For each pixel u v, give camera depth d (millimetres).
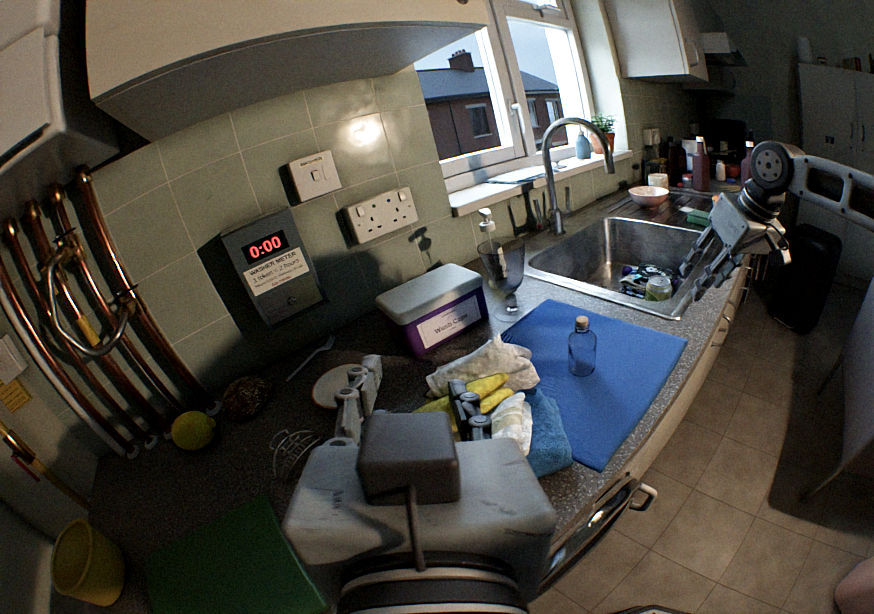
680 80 1168
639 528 792
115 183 326
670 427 828
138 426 381
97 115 215
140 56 142
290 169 521
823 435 737
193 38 171
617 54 1106
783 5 934
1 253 156
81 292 314
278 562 221
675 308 530
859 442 391
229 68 256
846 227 1286
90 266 323
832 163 183
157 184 386
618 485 502
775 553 456
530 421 345
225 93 333
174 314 463
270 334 607
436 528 78
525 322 599
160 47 152
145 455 367
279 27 223
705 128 2148
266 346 606
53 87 95
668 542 700
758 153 280
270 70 326
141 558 168
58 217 252
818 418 819
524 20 944
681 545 669
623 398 392
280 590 186
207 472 351
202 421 399
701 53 1029
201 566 189
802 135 1342
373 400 202
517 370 439
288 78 396
